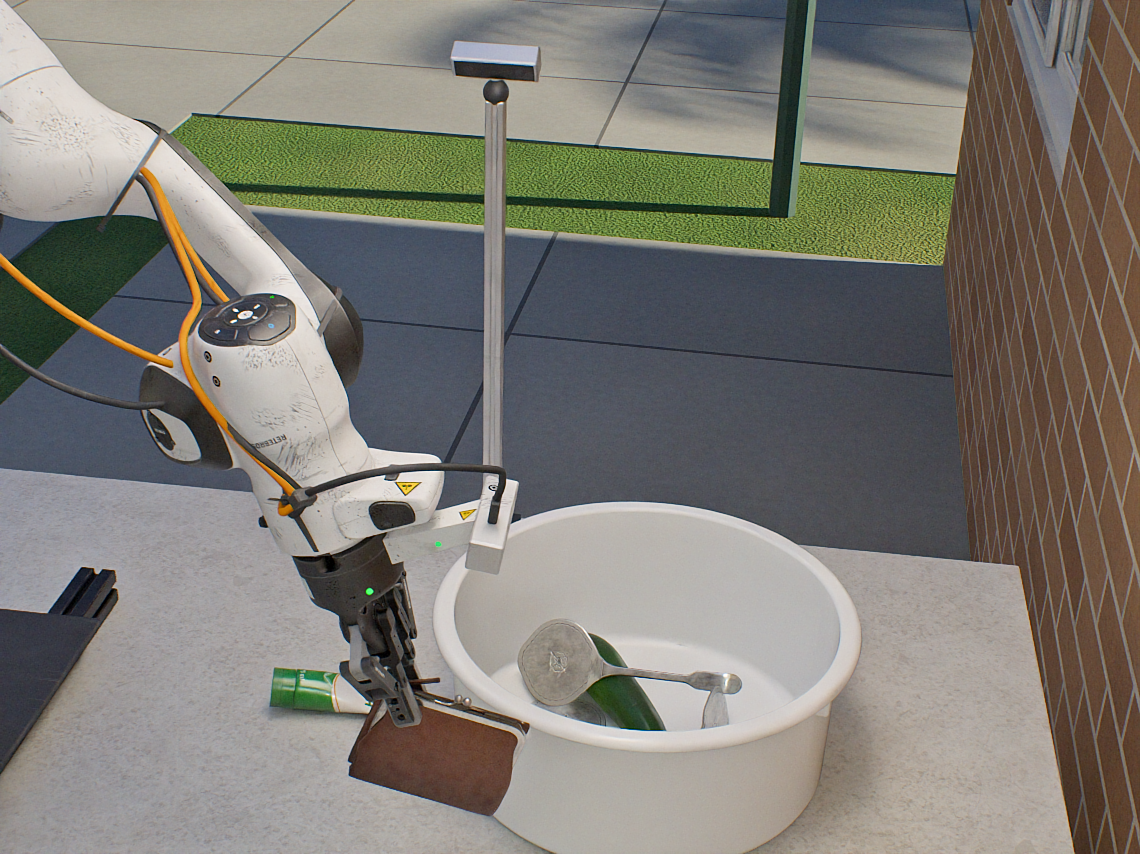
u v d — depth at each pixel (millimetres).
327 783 1564
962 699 1708
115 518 1975
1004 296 3384
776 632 1687
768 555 1666
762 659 1715
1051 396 2639
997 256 3580
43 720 1635
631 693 1622
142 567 1883
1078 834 2067
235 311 1146
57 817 1512
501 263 1798
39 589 1838
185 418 1166
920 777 1596
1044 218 2923
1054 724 2313
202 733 1624
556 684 1668
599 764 1409
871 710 1687
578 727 1386
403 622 1272
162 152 1236
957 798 1571
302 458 1149
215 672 1712
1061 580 2375
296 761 1591
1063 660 2294
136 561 1893
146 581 1858
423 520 1172
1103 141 2401
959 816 1548
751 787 1444
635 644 1769
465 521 1192
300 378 1129
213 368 1127
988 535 3248
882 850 1505
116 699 1668
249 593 1842
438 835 1505
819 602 1606
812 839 1515
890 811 1552
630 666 1735
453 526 1195
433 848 1490
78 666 1715
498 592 1666
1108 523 2079
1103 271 2294
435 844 1495
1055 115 3015
